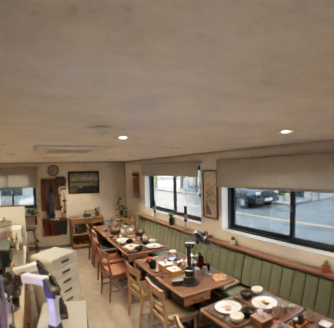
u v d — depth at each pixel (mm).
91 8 331
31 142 1914
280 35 412
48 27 368
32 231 5868
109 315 3129
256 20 369
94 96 791
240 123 1363
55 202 6165
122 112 1041
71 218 6174
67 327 1564
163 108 995
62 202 6129
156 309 2600
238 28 399
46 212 6063
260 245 2977
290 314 1810
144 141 2169
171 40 447
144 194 5981
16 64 493
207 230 3916
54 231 6043
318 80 637
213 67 581
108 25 383
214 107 991
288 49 466
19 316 1575
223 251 3401
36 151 2430
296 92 763
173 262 3060
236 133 1774
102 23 376
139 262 3296
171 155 4577
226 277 2702
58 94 741
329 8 318
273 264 2659
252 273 2891
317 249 2402
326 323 1612
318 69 558
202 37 435
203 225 4007
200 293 2399
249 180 3075
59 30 382
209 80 674
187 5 336
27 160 4879
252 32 409
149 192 6007
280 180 2668
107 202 6835
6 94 687
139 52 494
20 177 5737
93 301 3506
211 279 2677
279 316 1777
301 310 1844
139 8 341
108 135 1721
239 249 3125
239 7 337
